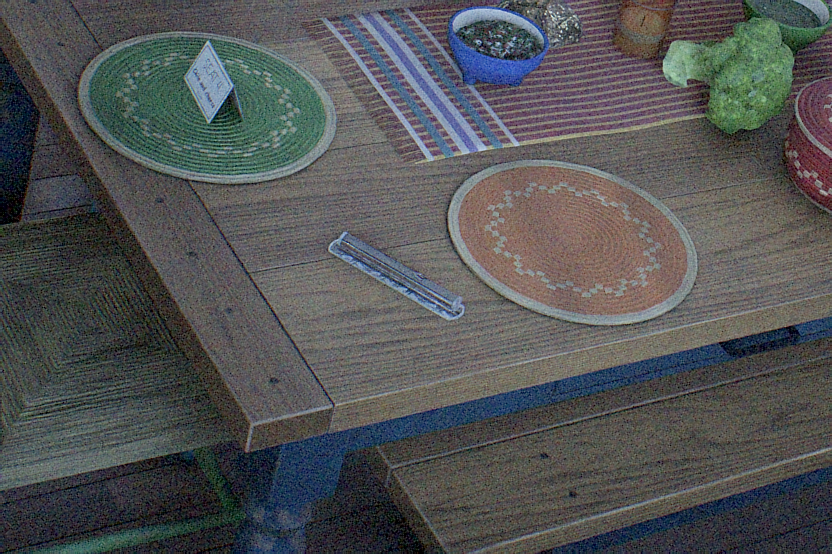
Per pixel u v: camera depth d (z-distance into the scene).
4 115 2.846
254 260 2.306
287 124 2.517
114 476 3.006
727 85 2.702
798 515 3.324
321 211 2.408
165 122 2.456
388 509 3.097
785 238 2.611
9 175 2.902
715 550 3.210
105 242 2.716
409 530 3.074
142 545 2.916
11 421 2.421
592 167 2.625
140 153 2.398
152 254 2.269
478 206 2.486
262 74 2.587
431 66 2.711
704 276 2.502
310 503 2.321
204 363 2.177
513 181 2.547
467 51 2.650
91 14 2.605
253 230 2.348
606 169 2.630
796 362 2.905
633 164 2.655
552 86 2.748
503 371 2.276
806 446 2.766
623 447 2.669
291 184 2.434
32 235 2.696
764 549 3.240
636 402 2.746
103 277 2.663
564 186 2.566
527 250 2.444
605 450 2.655
